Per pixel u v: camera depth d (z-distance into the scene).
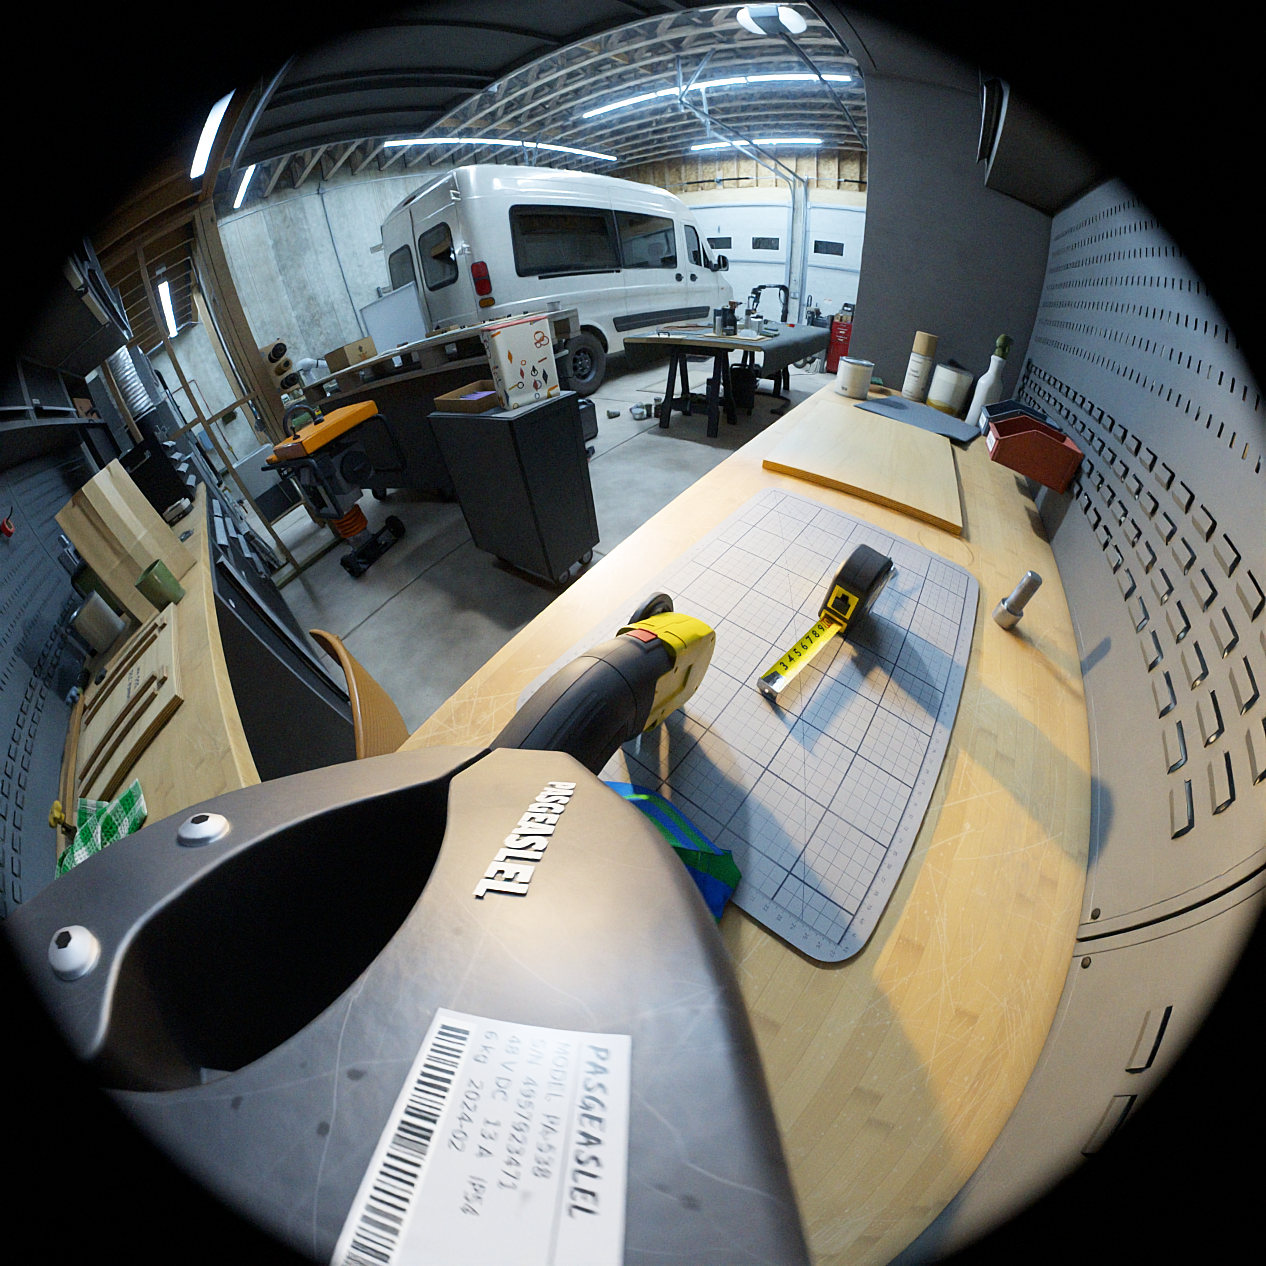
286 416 1.391
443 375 1.666
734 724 0.270
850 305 3.977
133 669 0.367
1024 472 0.385
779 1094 0.124
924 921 0.170
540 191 2.124
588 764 0.139
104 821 0.189
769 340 2.288
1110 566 0.233
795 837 0.216
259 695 0.790
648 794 0.225
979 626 0.308
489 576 1.931
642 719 0.174
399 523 2.217
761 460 0.540
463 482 1.524
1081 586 0.288
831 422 0.620
